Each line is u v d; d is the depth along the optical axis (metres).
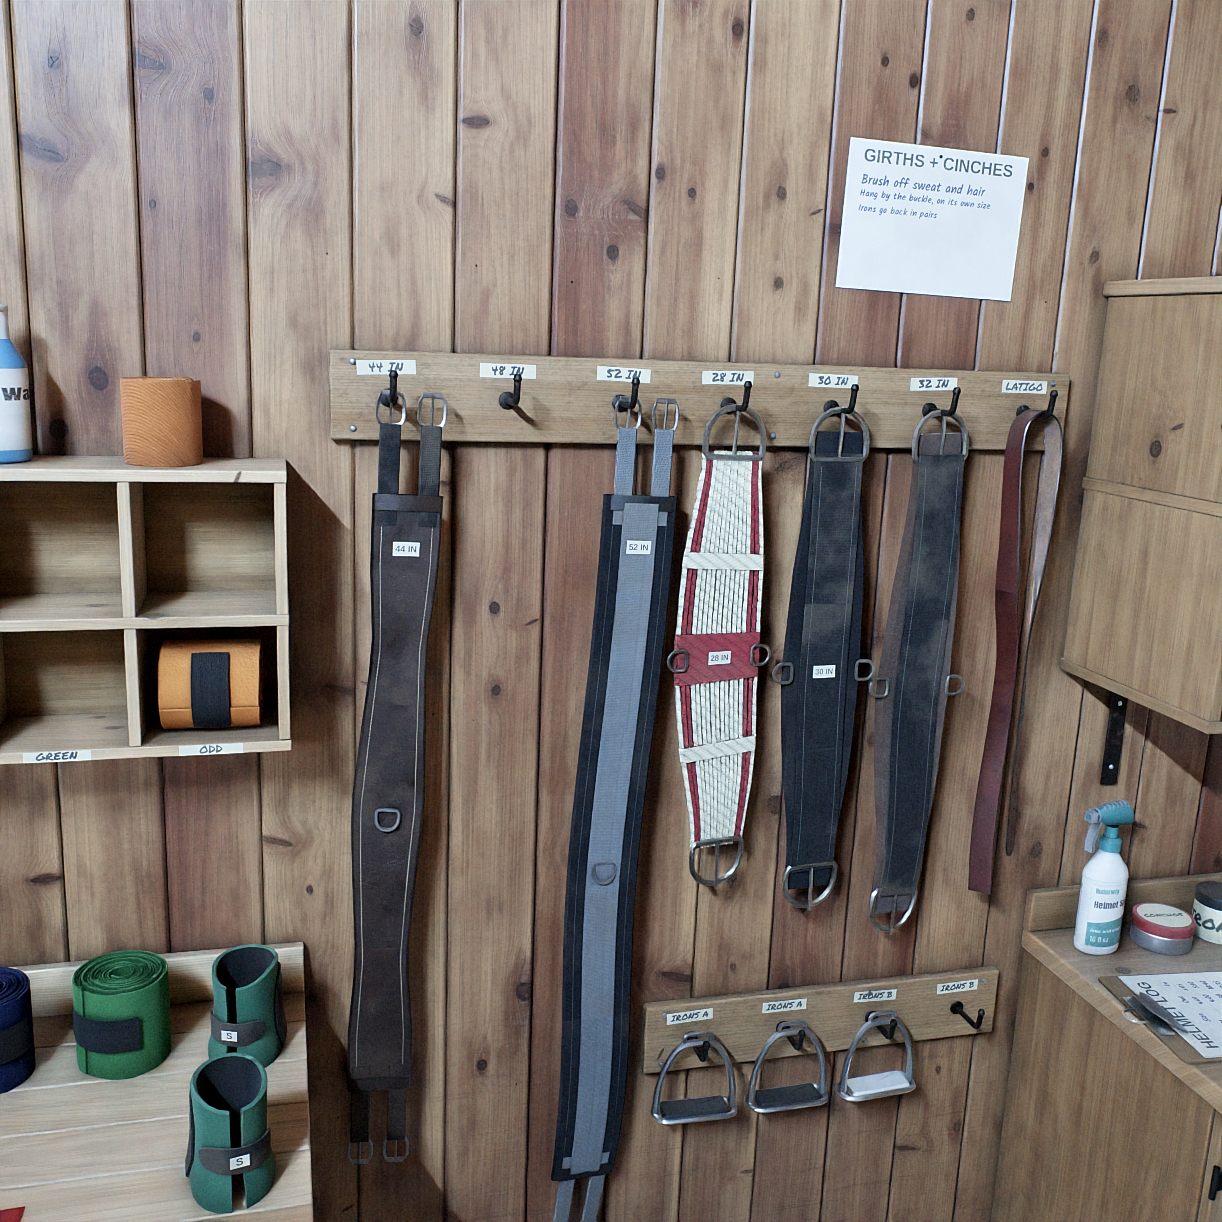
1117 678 1.814
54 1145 1.389
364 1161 1.786
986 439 1.809
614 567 1.660
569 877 1.742
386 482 1.553
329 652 1.651
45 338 1.478
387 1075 1.749
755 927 1.920
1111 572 1.823
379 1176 1.847
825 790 1.819
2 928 1.622
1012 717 1.958
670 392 1.670
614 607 1.673
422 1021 1.809
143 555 1.528
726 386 1.688
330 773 1.689
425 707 1.637
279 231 1.519
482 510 1.661
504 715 1.735
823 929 1.953
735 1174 2.015
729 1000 1.913
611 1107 1.862
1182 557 1.678
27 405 1.414
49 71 1.418
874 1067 2.039
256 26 1.462
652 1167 1.970
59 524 1.520
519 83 1.552
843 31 1.643
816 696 1.778
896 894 1.890
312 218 1.525
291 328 1.547
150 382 1.408
